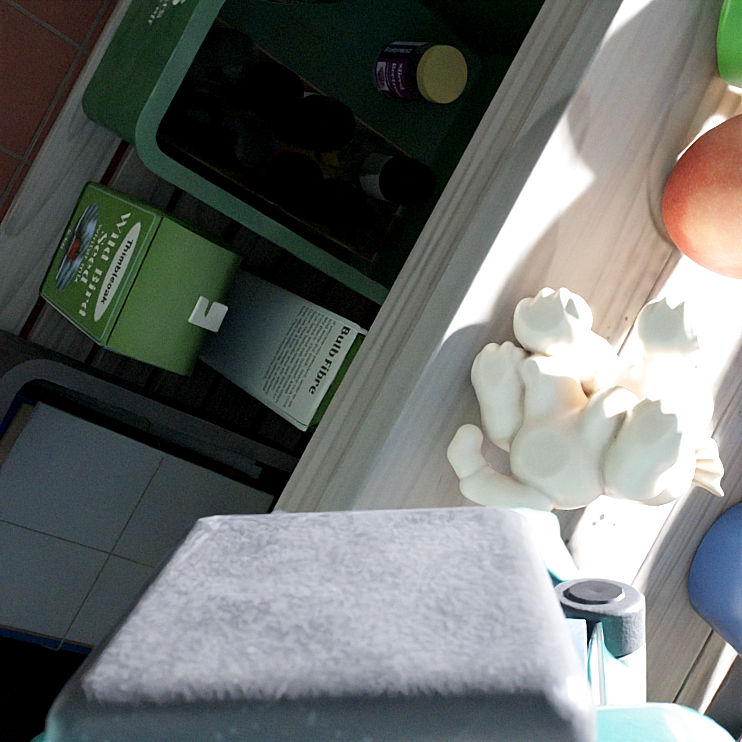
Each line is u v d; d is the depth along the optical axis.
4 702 1.026
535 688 0.051
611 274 0.451
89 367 1.074
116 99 0.896
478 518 0.080
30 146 1.117
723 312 0.511
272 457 0.949
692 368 0.386
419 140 1.271
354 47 1.172
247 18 1.083
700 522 0.566
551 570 0.158
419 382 0.404
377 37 1.186
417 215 1.273
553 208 0.415
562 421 0.380
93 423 1.013
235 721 0.052
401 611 0.061
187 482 1.102
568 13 0.477
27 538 1.007
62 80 1.114
